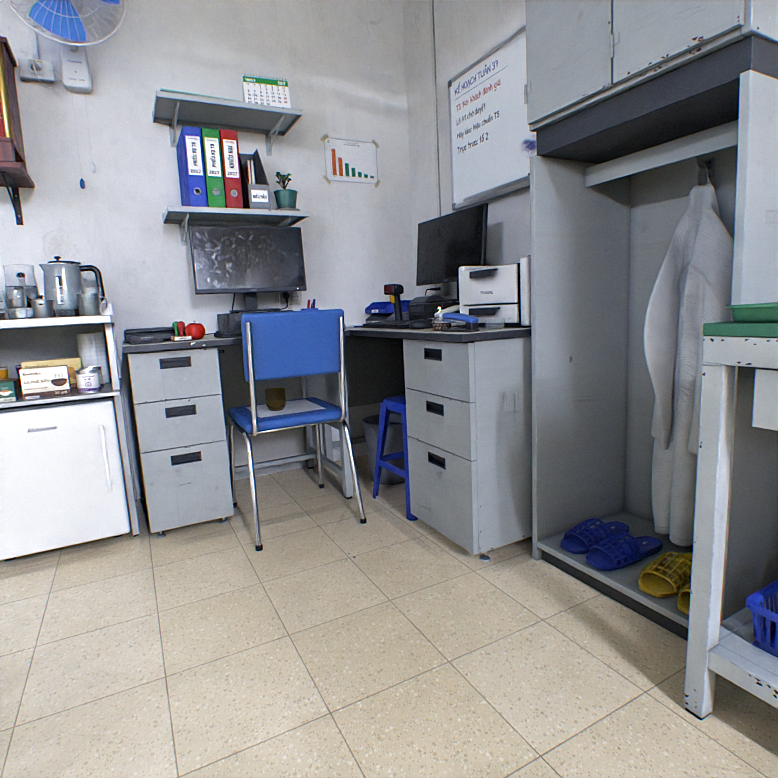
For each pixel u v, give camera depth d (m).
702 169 1.429
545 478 1.595
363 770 0.904
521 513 1.657
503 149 2.114
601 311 1.632
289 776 0.899
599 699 1.039
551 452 1.594
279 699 1.085
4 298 2.036
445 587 1.493
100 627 1.370
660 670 1.110
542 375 1.540
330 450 2.738
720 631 0.991
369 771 0.902
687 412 1.430
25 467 1.704
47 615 1.435
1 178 1.876
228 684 1.136
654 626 1.262
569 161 1.498
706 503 0.913
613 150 1.422
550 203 1.481
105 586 1.584
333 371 1.894
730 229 1.382
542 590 1.451
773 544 1.169
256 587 1.543
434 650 1.219
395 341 2.873
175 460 1.886
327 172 2.613
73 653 1.263
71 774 0.916
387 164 2.767
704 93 1.036
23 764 0.940
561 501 1.641
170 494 1.874
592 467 1.694
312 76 2.522
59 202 2.088
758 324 0.804
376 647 1.241
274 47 2.421
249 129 2.396
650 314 1.417
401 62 2.739
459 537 1.643
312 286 2.644
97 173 2.140
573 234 1.537
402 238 2.860
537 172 1.445
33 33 1.971
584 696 1.050
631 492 1.767
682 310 1.463
